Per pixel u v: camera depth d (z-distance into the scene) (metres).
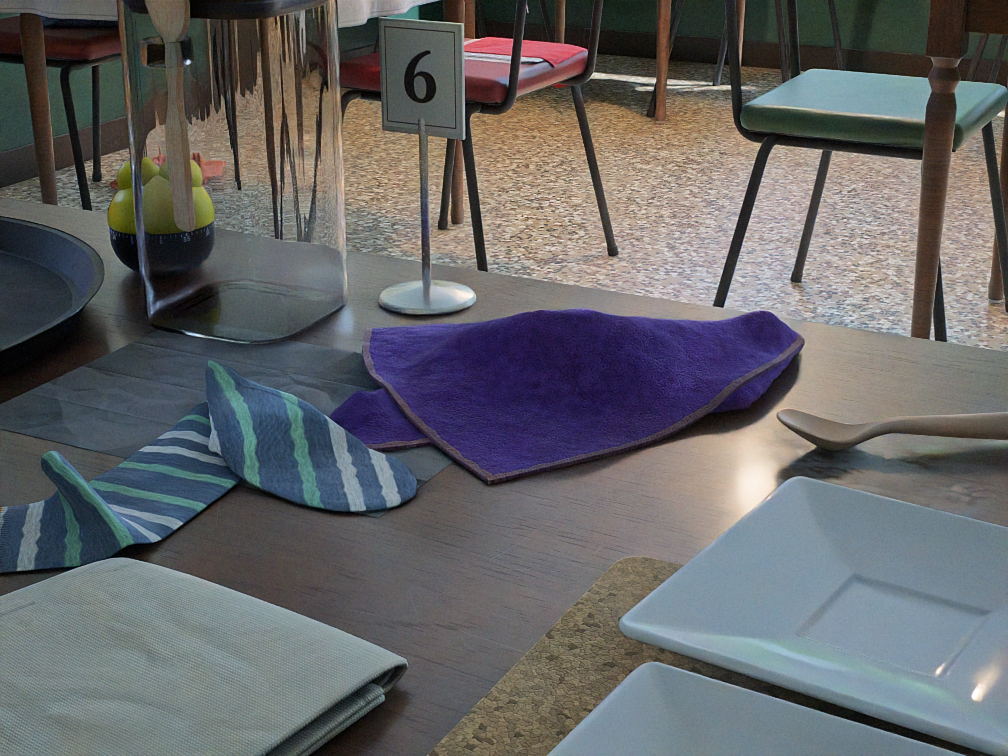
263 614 0.596
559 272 3.500
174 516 0.695
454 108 0.918
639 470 0.742
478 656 0.592
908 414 0.802
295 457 0.750
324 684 0.547
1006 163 3.188
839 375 0.852
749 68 5.682
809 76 3.097
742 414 0.804
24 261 1.034
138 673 0.557
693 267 3.528
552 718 0.546
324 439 0.762
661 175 4.281
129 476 0.732
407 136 4.722
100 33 3.602
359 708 0.547
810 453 0.757
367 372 0.836
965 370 0.858
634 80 5.490
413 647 0.598
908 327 3.160
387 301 0.956
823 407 0.811
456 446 0.761
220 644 0.572
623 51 5.909
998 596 0.601
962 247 3.658
